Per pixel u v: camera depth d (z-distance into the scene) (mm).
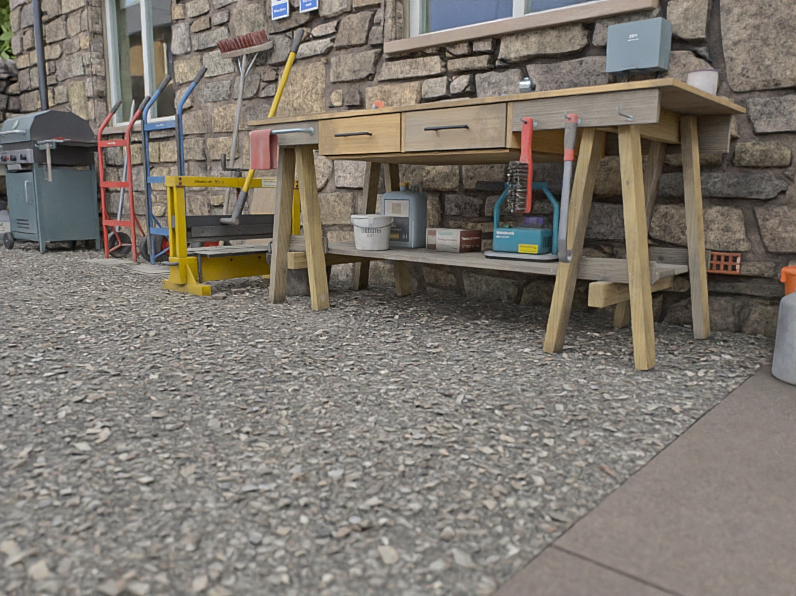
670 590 833
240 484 1123
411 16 3371
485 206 3058
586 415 1496
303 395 1617
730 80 2339
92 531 966
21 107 6432
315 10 3653
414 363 1913
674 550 924
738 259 2355
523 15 2963
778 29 2216
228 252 3228
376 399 1592
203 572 863
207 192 4537
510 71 2899
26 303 2854
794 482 1149
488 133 2048
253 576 855
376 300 3041
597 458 1250
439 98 3212
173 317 2580
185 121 4604
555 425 1427
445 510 1039
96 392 1618
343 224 3715
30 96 6246
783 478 1165
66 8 5554
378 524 986
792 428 1418
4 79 6366
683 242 2505
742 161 2334
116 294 3159
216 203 4458
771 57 2242
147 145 4217
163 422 1420
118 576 853
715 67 2392
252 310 2729
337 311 2776
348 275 3736
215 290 3276
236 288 3402
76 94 5621
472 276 3153
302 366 1889
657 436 1354
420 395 1628
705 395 1638
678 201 2520
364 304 2933
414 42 3169
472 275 3152
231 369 1838
